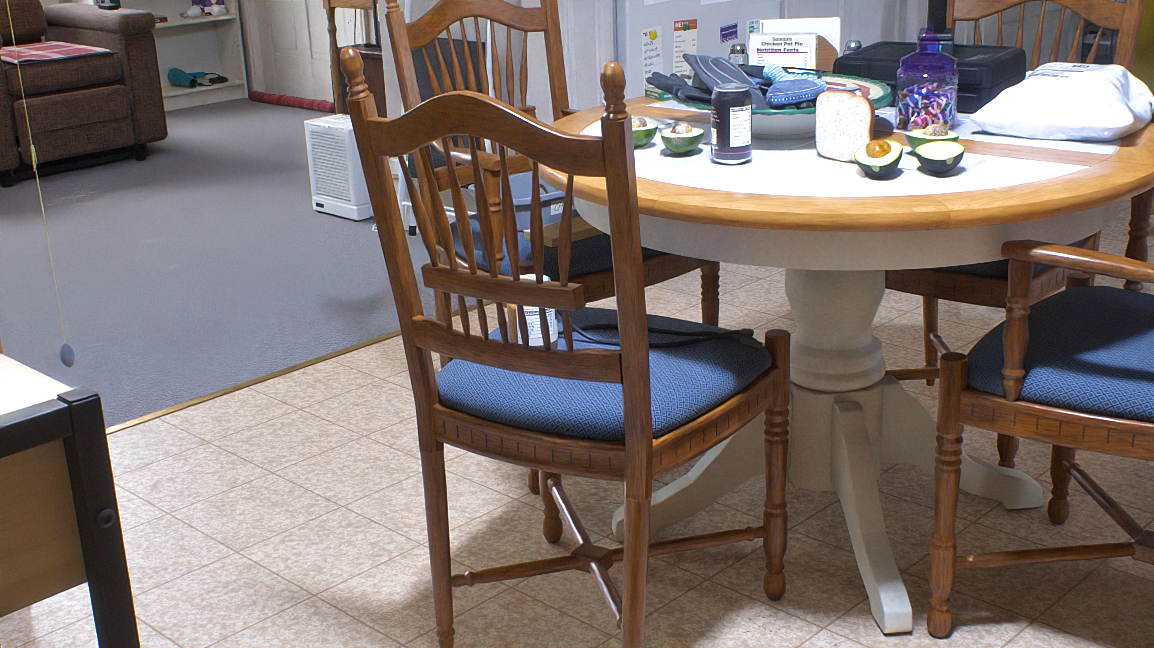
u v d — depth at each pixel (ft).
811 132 7.856
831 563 8.303
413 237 15.538
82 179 18.936
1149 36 17.396
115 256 15.242
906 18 17.429
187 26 24.357
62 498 2.824
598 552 7.532
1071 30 19.331
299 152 20.114
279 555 8.650
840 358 8.151
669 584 8.139
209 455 10.123
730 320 12.503
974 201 6.404
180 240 15.775
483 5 10.114
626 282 6.045
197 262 14.903
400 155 6.324
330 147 16.254
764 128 7.759
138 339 12.604
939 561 7.323
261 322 12.931
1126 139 7.510
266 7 24.075
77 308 13.536
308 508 9.250
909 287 9.039
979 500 9.007
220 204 17.318
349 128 15.857
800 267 6.720
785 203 6.497
